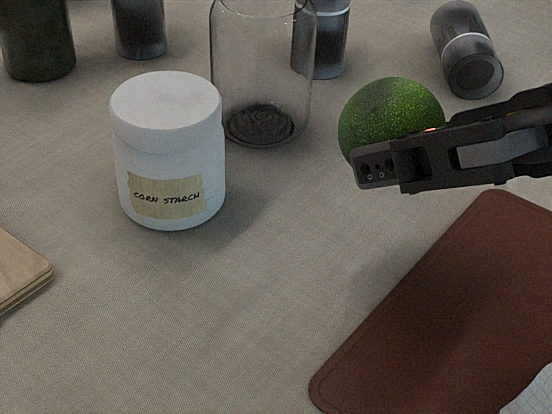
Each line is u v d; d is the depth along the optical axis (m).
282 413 0.391
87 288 0.452
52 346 0.418
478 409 0.396
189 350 0.420
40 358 0.412
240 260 0.476
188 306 0.445
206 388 0.401
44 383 0.399
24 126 0.576
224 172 0.504
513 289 0.463
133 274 0.463
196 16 0.726
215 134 0.475
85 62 0.652
